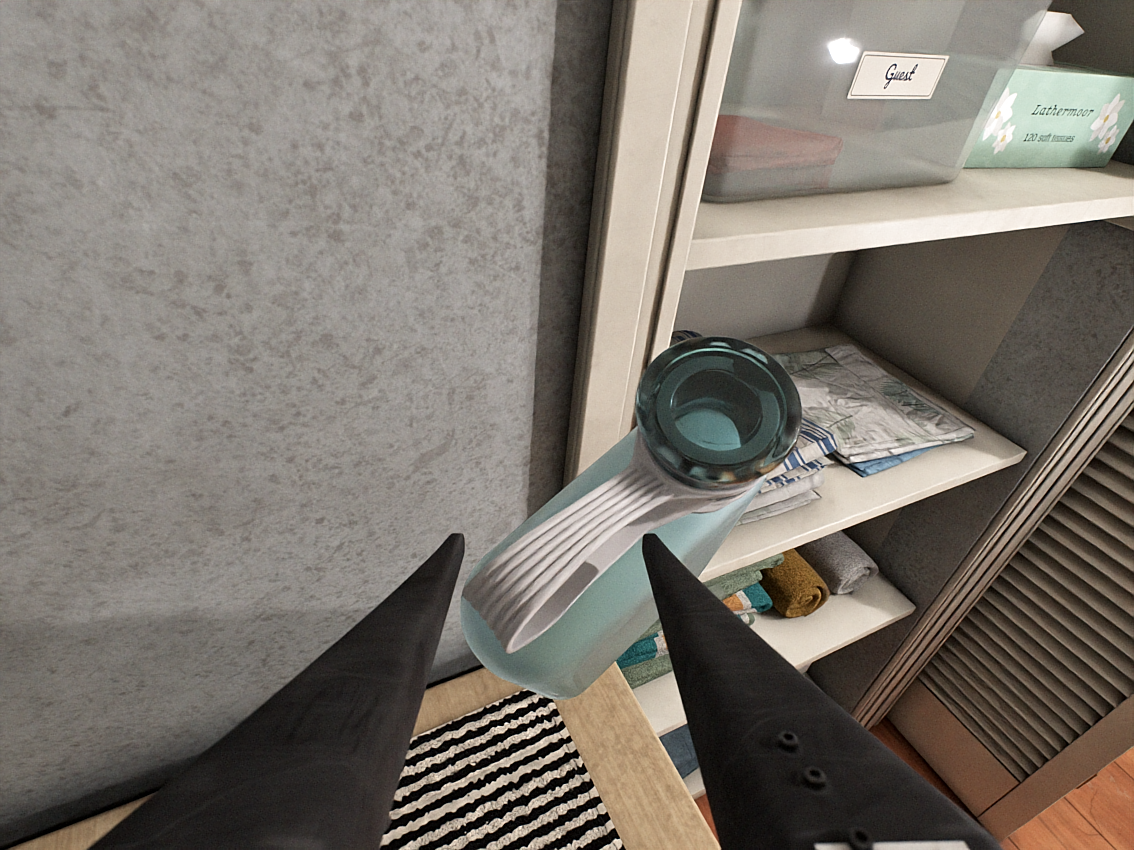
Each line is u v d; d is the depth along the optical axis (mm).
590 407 366
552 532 153
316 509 342
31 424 251
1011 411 862
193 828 72
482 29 239
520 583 145
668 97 271
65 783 380
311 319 277
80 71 196
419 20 228
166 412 273
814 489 744
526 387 358
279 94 223
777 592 996
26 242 215
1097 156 645
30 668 320
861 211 445
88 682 342
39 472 263
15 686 322
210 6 201
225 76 213
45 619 307
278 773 81
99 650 332
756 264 946
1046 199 525
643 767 430
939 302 923
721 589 854
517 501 414
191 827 72
